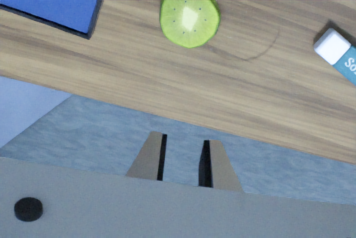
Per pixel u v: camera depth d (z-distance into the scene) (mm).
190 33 313
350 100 350
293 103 353
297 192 1324
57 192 91
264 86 345
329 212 98
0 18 318
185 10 305
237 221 92
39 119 1203
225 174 138
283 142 373
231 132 370
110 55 334
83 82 346
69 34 325
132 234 84
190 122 367
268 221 93
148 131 1217
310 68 336
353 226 95
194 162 1270
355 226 95
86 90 350
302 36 322
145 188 96
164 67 338
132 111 1183
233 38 324
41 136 1233
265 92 348
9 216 82
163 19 309
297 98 350
